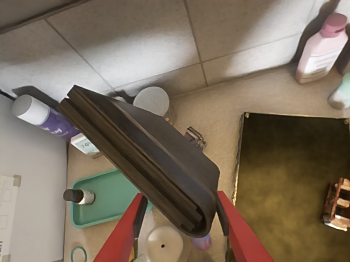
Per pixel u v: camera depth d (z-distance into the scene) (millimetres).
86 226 506
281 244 392
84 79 480
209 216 99
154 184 105
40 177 514
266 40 451
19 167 468
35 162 510
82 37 381
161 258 398
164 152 115
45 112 480
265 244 398
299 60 477
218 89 564
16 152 470
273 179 431
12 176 449
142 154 105
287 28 430
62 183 576
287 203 411
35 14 343
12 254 414
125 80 502
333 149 422
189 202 99
